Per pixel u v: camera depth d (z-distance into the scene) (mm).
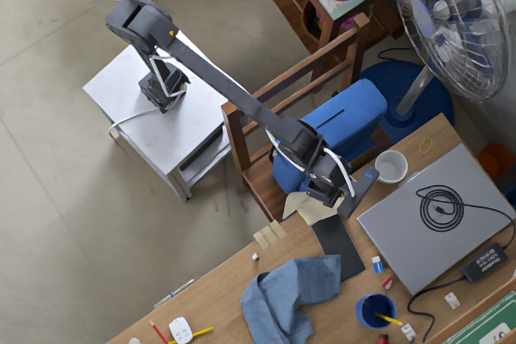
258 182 2078
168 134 2011
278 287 1681
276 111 1860
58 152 2553
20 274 2471
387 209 1739
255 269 1733
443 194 1739
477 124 2558
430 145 1793
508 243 1732
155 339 1700
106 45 2631
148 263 2479
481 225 1732
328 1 1897
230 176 2539
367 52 2628
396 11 2609
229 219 2509
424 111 2539
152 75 1836
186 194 2441
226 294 1721
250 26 2646
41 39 2634
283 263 1735
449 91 2601
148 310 2449
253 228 2504
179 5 2661
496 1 1463
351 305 1717
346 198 1563
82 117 2578
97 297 2457
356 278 1729
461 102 2570
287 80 1709
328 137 1691
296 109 2586
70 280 2467
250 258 1738
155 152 2001
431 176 1755
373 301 1717
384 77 2571
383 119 2529
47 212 2512
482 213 1738
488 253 1712
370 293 1722
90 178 2536
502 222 1734
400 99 2517
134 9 1522
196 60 1498
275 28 2645
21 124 2573
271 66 2617
